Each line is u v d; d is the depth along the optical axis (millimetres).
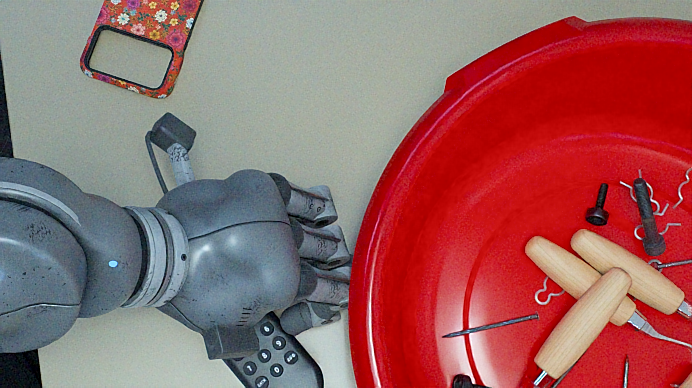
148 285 588
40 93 821
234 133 815
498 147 794
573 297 788
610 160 808
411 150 669
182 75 823
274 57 825
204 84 822
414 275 784
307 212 694
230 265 615
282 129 815
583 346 738
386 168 676
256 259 614
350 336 657
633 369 778
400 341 750
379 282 655
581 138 808
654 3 832
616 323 769
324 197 705
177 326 789
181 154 673
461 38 828
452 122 673
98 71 810
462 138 713
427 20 830
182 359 785
